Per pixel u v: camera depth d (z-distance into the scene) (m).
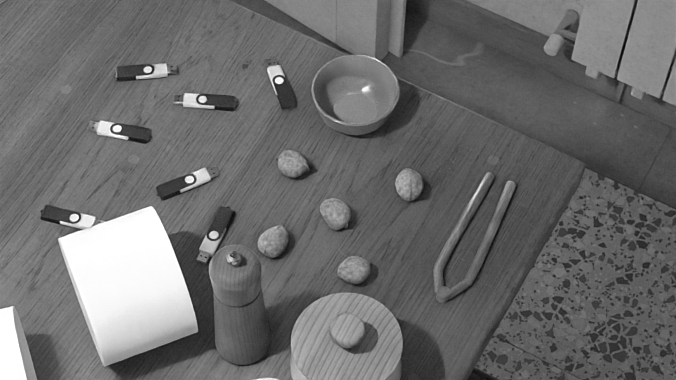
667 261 2.418
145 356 1.494
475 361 1.509
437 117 1.648
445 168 1.613
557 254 2.425
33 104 1.658
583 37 2.351
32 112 1.652
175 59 1.691
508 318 2.363
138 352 1.440
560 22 2.453
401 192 1.575
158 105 1.657
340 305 1.425
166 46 1.701
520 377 2.309
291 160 1.585
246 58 1.692
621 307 2.373
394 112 1.652
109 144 1.630
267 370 1.486
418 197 1.593
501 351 2.332
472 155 1.622
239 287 1.356
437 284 1.527
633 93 2.400
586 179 2.502
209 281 1.539
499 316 1.523
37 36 1.709
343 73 1.650
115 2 1.735
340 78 1.652
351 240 1.565
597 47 2.352
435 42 2.655
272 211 1.584
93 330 1.392
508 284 1.537
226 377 1.482
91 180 1.605
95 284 1.392
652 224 2.455
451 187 1.600
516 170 1.611
